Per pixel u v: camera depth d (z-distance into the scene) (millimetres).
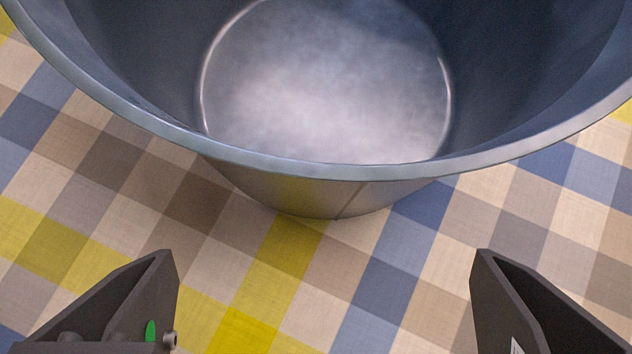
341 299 393
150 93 310
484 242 411
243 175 275
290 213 401
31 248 396
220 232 406
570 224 419
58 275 390
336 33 462
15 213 404
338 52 456
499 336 125
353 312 390
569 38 287
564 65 273
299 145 426
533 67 319
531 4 341
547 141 180
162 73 367
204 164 424
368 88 446
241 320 385
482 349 139
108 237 401
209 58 449
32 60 448
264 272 397
